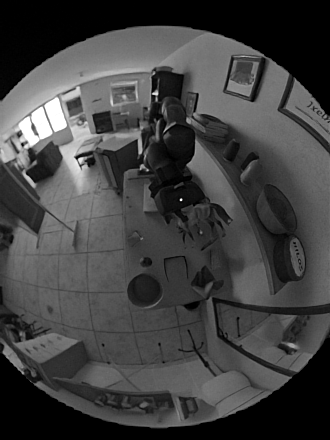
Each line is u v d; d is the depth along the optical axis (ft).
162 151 1.187
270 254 0.808
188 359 2.791
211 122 1.354
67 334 2.888
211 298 3.114
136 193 3.094
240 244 1.926
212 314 2.966
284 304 0.778
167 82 2.024
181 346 3.230
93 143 6.748
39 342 1.299
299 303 0.528
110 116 9.199
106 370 2.008
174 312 3.965
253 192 1.152
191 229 2.704
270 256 0.799
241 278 1.869
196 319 3.817
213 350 2.460
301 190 0.629
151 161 1.240
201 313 3.785
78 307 3.675
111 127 11.037
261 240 0.871
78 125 14.124
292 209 0.783
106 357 2.651
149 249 2.454
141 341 3.307
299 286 0.620
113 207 5.959
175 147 0.964
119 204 6.056
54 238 4.964
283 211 0.744
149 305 1.730
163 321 3.779
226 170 1.281
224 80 0.814
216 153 1.471
